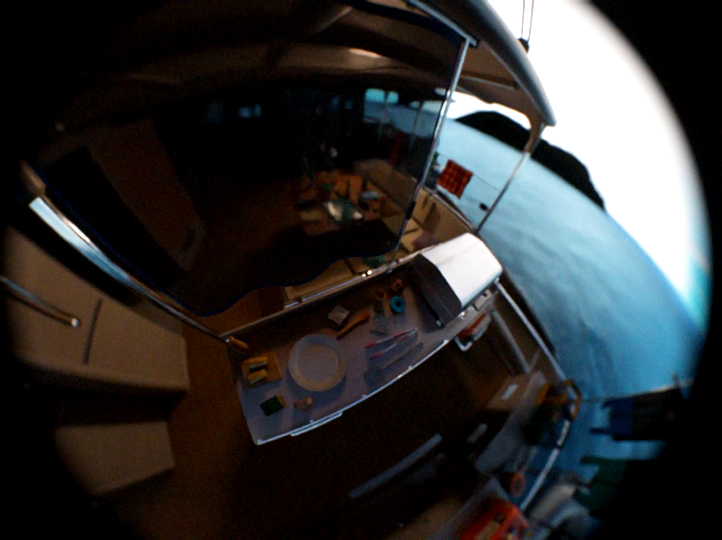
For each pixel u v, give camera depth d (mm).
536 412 857
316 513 687
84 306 407
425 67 247
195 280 425
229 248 468
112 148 110
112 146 109
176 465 648
